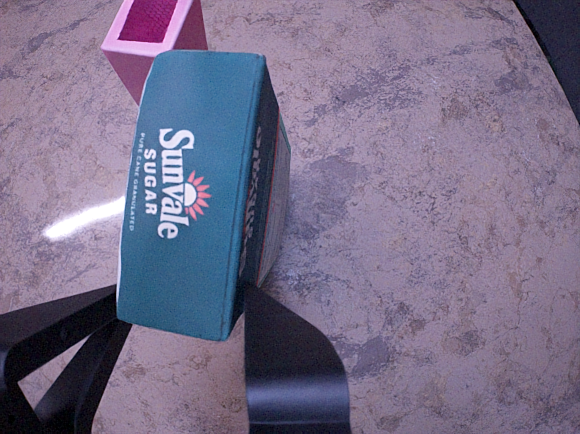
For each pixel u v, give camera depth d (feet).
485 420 1.072
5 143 1.046
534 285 1.150
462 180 1.172
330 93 1.168
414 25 1.240
